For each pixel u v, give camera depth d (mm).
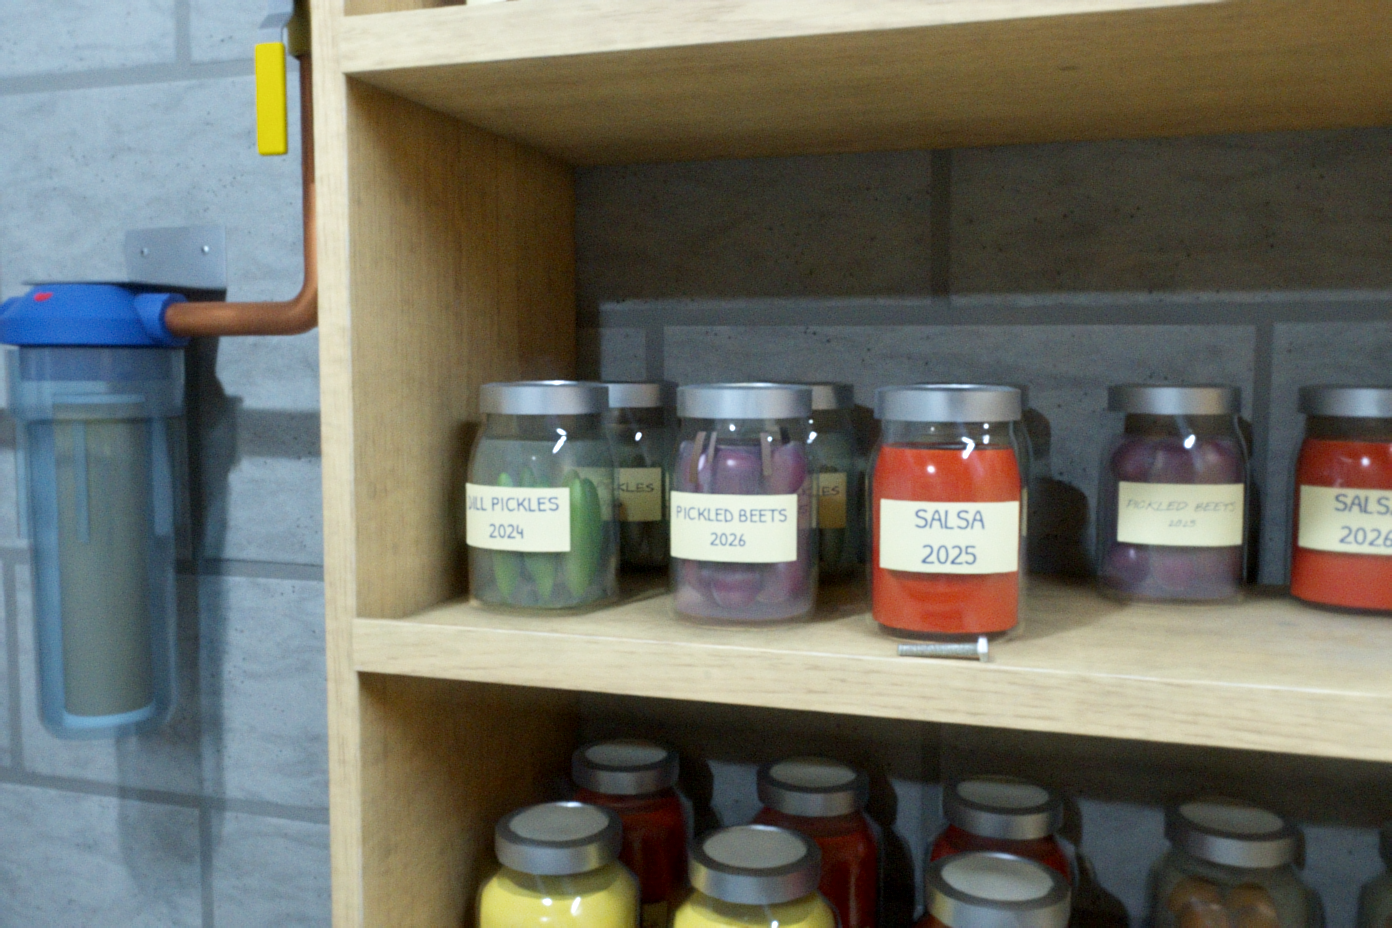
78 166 1010
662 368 871
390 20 580
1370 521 643
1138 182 766
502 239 764
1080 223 778
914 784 838
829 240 828
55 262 1024
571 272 871
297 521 971
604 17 548
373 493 628
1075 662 556
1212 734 493
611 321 880
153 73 982
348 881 628
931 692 526
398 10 640
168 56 975
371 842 634
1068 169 778
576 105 663
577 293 885
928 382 761
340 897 630
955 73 589
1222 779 778
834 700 539
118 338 860
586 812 718
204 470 994
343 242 601
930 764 835
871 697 534
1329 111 676
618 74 592
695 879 650
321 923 992
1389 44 535
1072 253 781
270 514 978
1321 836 763
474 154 725
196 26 965
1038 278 788
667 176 858
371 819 634
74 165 1011
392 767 653
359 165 609
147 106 985
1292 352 746
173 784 1028
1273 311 750
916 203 808
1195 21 499
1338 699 478
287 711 988
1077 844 807
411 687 670
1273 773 768
